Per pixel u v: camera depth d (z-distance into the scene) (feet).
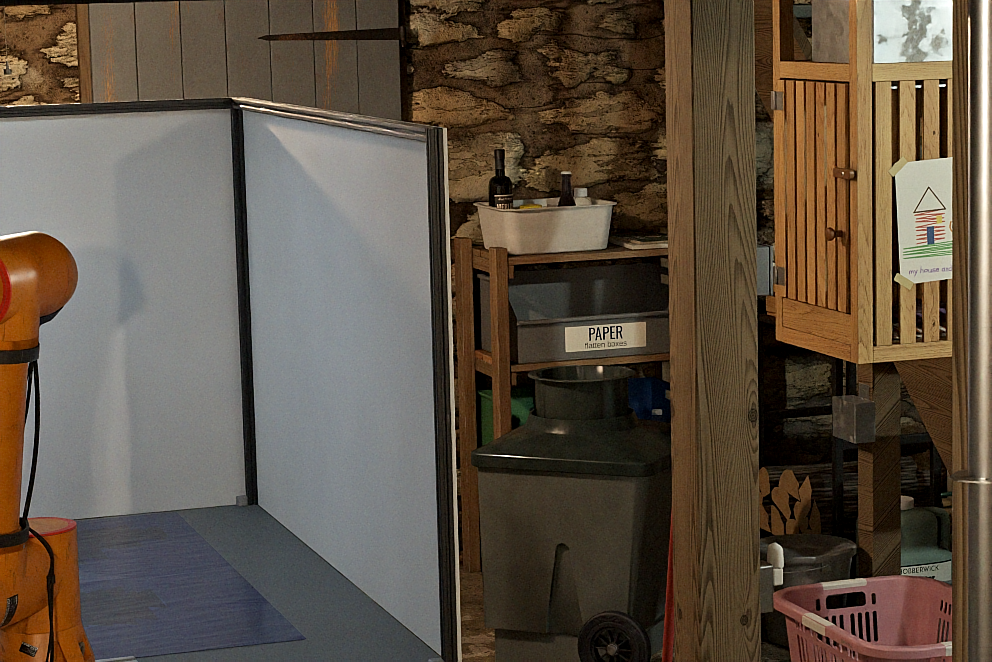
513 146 25.140
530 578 21.331
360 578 13.426
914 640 20.603
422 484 12.159
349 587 13.499
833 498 23.167
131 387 15.452
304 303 14.211
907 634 20.630
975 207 4.054
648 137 25.692
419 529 12.264
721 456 16.469
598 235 24.244
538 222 23.980
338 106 24.389
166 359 15.502
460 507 25.544
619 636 20.958
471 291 24.842
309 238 13.994
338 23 24.286
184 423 15.590
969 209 4.071
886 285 18.376
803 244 19.047
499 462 21.217
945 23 18.479
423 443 12.094
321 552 14.228
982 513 4.117
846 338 18.543
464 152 24.991
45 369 15.265
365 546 13.280
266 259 15.053
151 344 15.459
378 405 12.836
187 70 23.861
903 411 27.042
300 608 13.066
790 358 26.528
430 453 11.991
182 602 13.245
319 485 14.165
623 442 21.082
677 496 16.784
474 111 24.963
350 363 13.319
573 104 25.317
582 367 22.052
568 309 25.310
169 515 15.471
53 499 15.381
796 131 19.029
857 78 18.083
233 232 15.539
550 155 25.294
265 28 24.057
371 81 24.466
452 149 24.934
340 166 13.238
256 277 15.348
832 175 18.492
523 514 21.251
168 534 14.926
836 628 19.062
